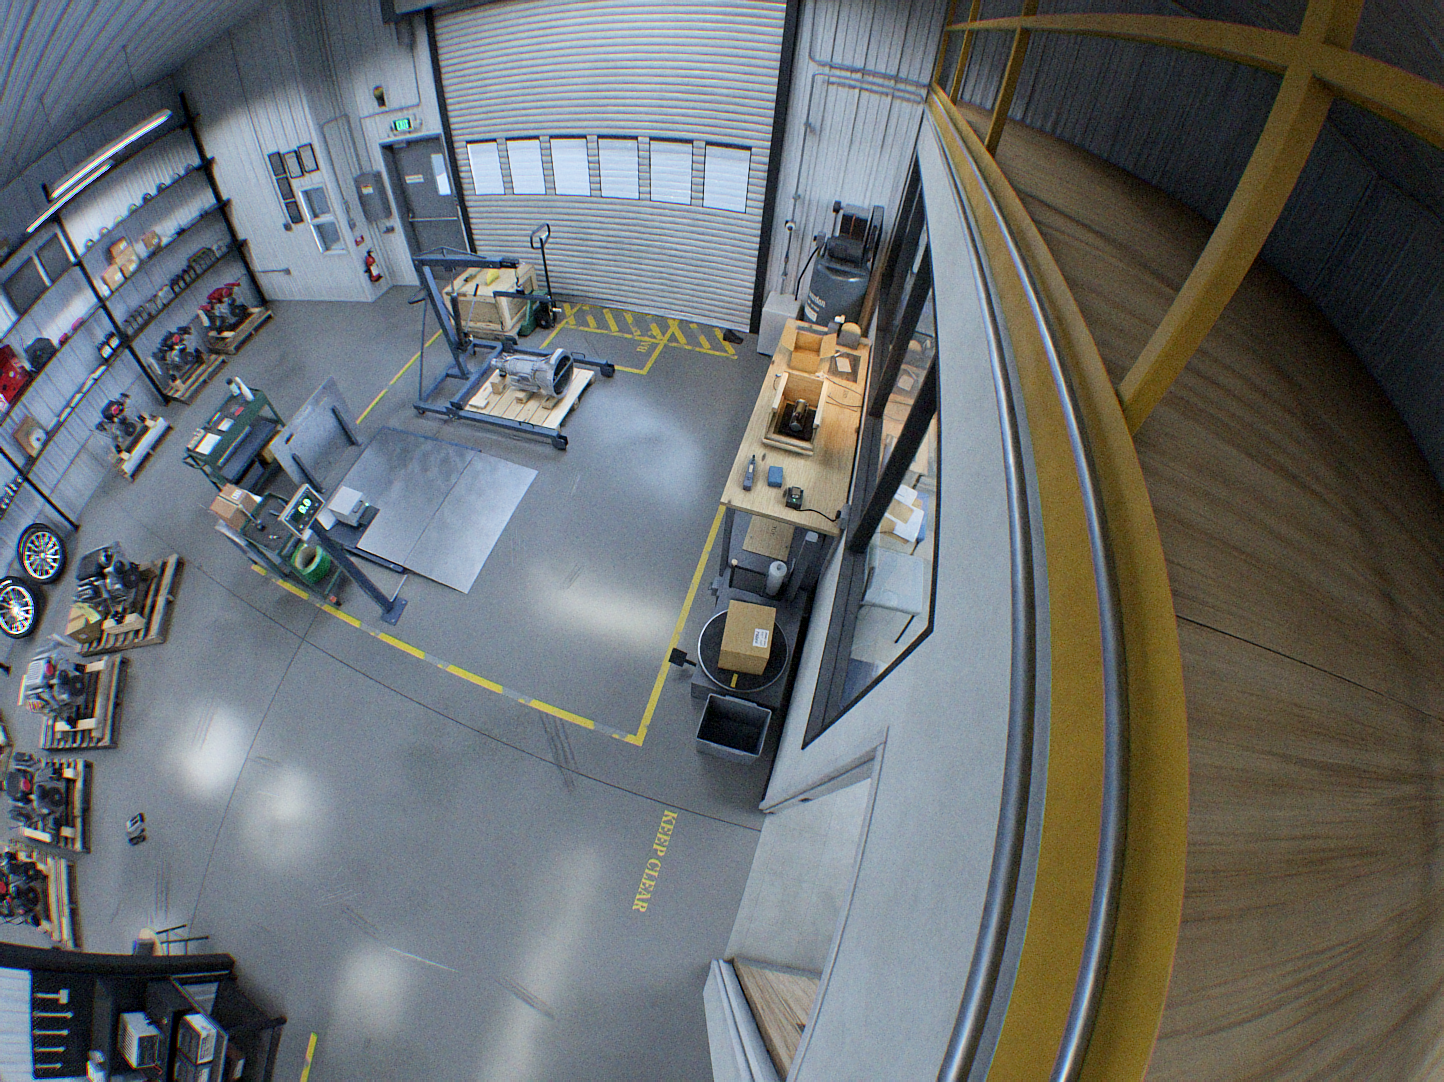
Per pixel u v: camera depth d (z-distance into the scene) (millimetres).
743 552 3615
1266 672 403
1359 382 1320
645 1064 1971
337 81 3265
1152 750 306
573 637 3400
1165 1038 202
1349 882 224
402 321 5362
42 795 1399
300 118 3296
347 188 4381
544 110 3603
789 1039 1185
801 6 2484
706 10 2625
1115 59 1916
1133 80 1968
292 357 5054
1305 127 135
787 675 3035
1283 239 2159
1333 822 280
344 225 4615
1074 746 419
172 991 1077
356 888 2330
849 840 2778
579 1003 2159
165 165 3077
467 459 4098
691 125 3562
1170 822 254
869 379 3508
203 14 1216
